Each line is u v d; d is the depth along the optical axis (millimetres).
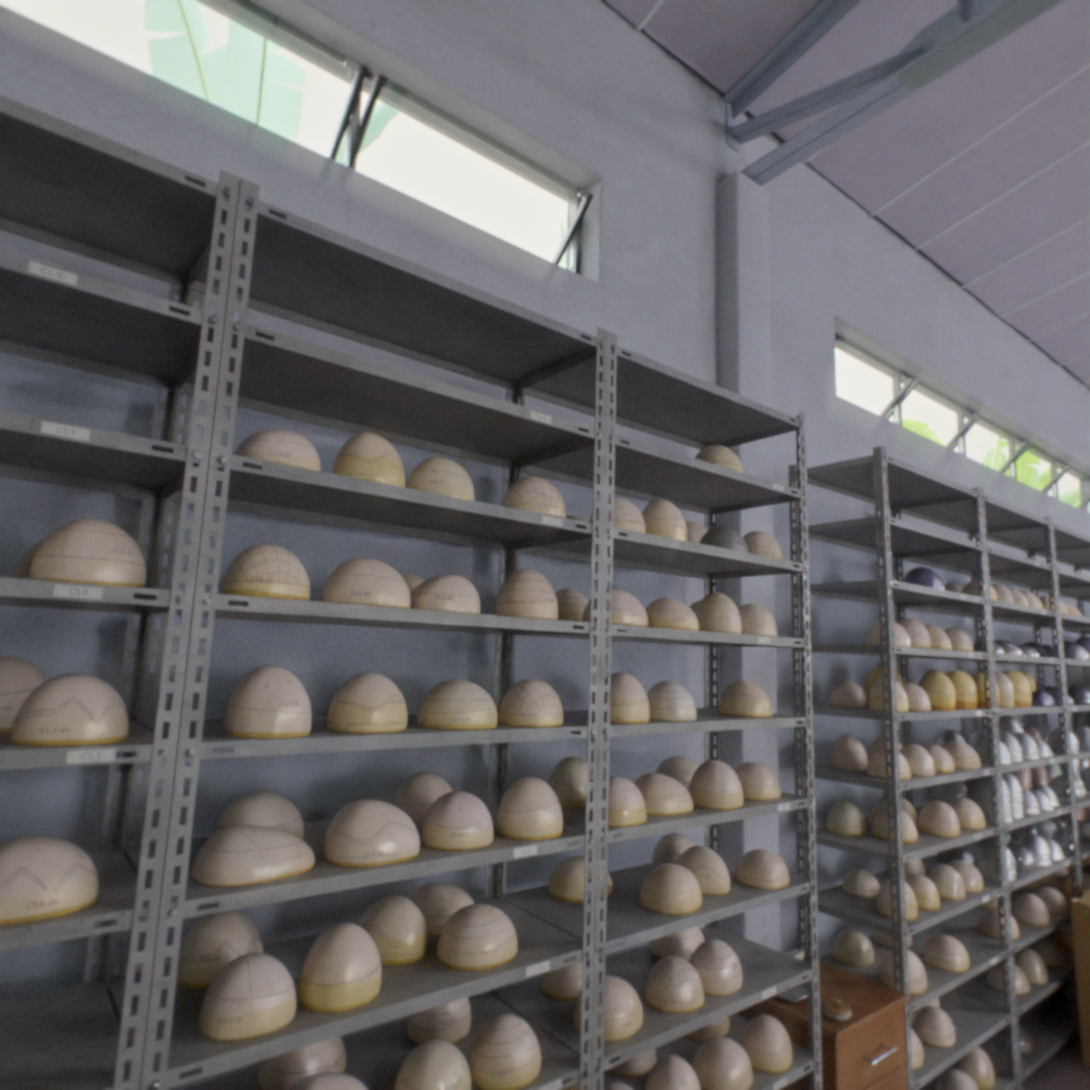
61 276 1238
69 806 1619
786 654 3404
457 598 1709
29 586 1166
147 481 1637
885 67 2905
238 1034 1315
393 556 2183
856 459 3123
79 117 1775
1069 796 4033
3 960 1521
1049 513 5924
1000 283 5233
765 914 2920
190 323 1434
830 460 3839
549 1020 1968
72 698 1220
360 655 2085
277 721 1398
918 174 4160
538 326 1987
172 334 1488
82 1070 1207
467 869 2230
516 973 1660
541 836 1768
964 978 3012
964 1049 2949
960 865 3314
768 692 3087
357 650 2081
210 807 1798
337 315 1964
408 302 1877
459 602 1709
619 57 3093
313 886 1396
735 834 2920
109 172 1399
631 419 2727
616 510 2082
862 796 3692
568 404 2549
